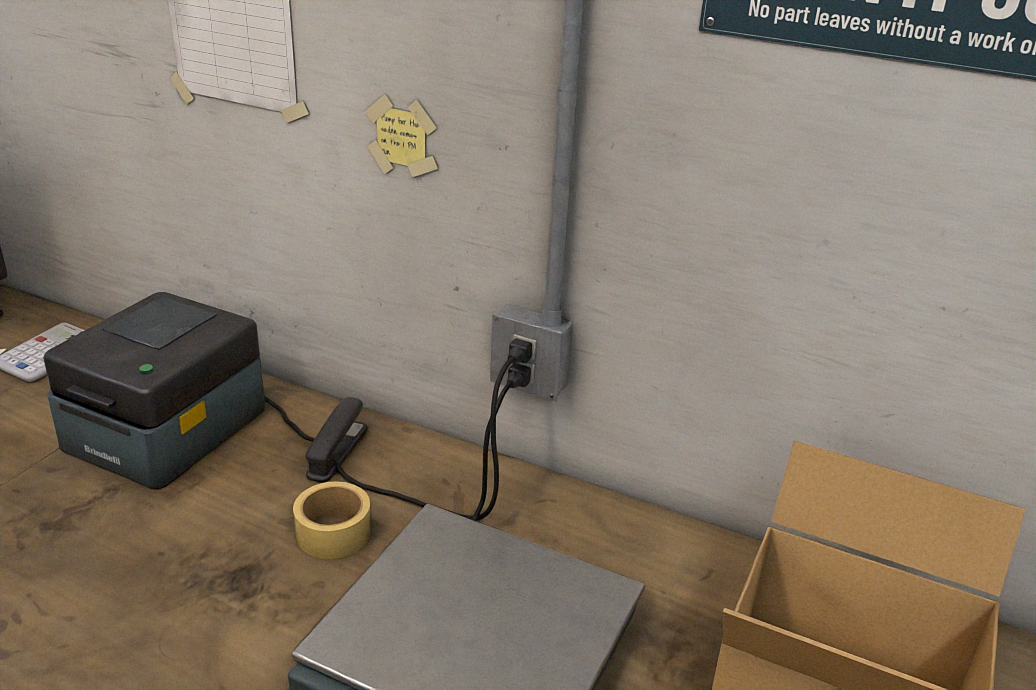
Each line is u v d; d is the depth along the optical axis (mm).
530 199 1252
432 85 1243
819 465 1094
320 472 1377
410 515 1326
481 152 1254
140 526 1282
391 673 1032
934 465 1164
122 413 1310
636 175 1171
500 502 1358
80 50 1495
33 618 1137
